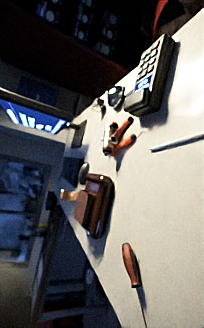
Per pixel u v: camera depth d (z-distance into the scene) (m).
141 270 0.289
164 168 0.297
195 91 0.272
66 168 1.016
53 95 1.774
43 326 2.108
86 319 2.282
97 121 0.727
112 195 0.450
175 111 0.304
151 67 0.345
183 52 0.322
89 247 0.505
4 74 1.751
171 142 0.285
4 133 1.785
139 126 0.406
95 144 0.679
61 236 1.620
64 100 2.022
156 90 0.338
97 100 0.640
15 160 1.874
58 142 1.460
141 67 0.387
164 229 0.265
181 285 0.220
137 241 0.316
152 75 0.341
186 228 0.231
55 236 1.578
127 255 0.301
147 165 0.343
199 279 0.202
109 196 0.440
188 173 0.249
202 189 0.223
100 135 0.649
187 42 0.318
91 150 0.709
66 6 1.648
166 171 0.291
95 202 0.442
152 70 0.345
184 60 0.314
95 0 1.462
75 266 2.217
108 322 1.837
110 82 1.625
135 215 0.341
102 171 0.550
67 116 0.691
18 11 1.067
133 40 1.848
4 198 24.002
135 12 1.541
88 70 1.507
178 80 0.316
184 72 0.306
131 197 0.368
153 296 0.255
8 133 1.756
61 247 2.122
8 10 1.075
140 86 0.377
